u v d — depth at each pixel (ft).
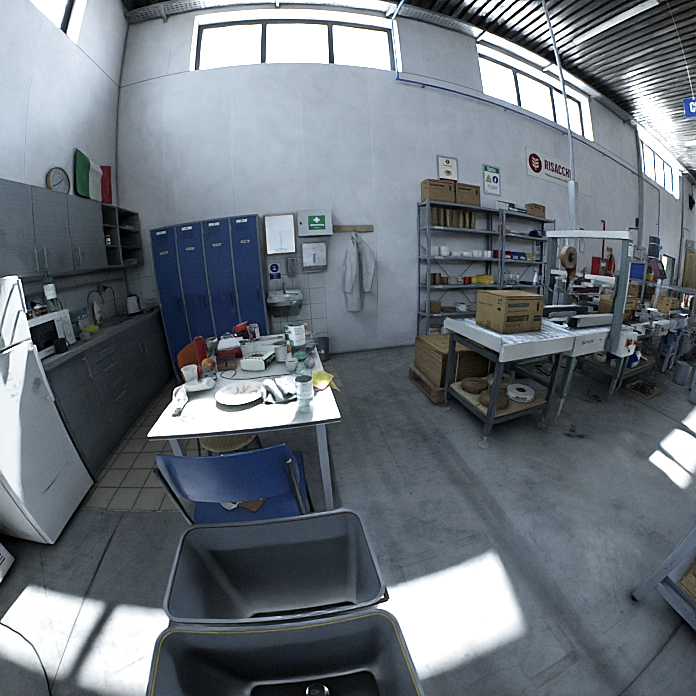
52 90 3.381
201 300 8.859
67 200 4.566
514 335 5.340
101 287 7.456
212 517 2.636
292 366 4.229
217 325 9.261
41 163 3.998
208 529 2.027
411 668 0.970
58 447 3.568
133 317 7.861
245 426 2.889
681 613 1.051
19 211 3.110
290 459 2.235
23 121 2.910
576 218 7.086
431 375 8.085
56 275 4.996
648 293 10.426
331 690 1.715
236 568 2.245
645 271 9.350
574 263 5.747
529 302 5.299
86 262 5.690
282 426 2.933
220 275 8.739
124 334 6.673
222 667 1.393
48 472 3.157
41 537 2.616
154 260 8.031
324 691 1.551
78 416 4.388
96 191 6.685
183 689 0.911
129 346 6.908
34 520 2.505
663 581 1.491
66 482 3.544
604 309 6.979
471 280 11.713
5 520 2.352
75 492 3.708
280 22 7.206
